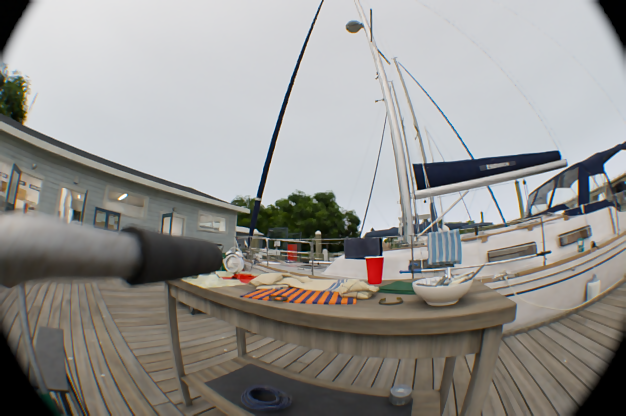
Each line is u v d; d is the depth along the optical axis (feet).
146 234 0.263
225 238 30.319
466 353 0.963
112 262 0.178
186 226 24.551
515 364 2.129
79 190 12.057
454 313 1.062
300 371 4.239
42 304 2.056
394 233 30.791
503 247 6.538
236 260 3.942
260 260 17.976
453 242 6.458
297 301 1.843
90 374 1.342
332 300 1.875
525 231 6.163
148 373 2.581
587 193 4.176
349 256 8.910
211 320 7.512
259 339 6.250
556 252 4.762
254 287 2.565
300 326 1.635
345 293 1.979
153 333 4.732
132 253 0.224
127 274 0.213
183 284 2.370
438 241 6.798
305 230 141.903
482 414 1.302
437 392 1.909
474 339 0.973
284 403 1.980
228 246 30.605
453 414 1.664
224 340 5.723
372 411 1.843
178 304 8.803
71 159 10.384
